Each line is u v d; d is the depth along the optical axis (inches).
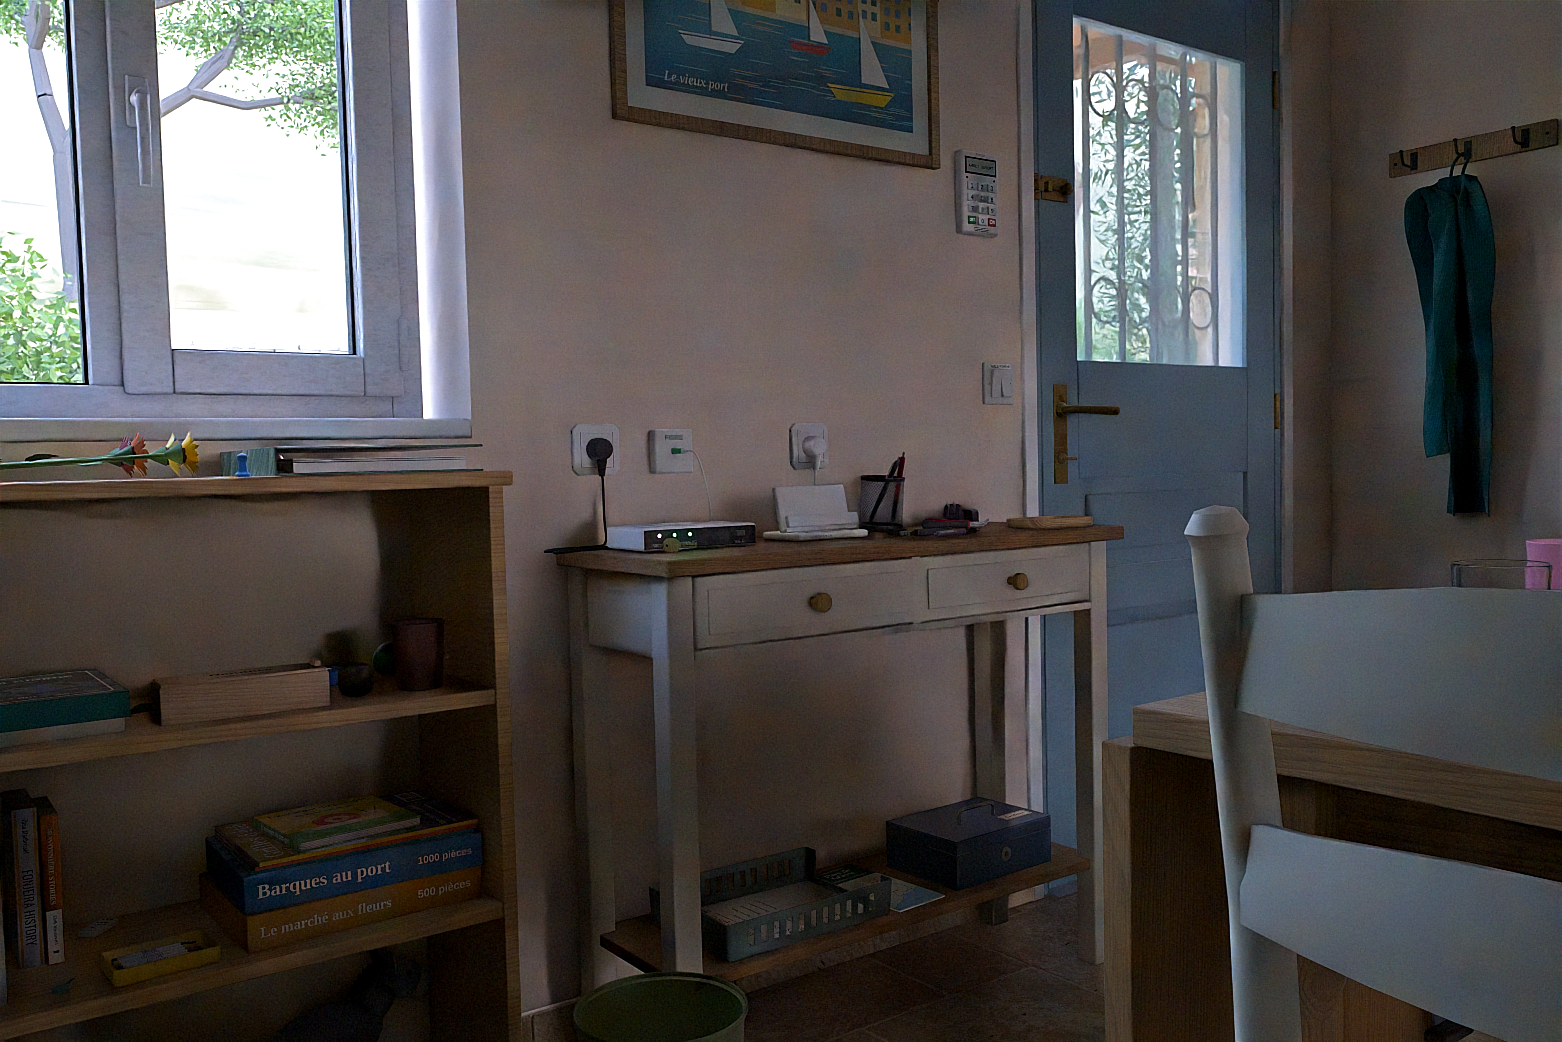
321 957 60.73
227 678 59.44
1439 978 22.51
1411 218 121.31
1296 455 129.50
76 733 55.67
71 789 64.32
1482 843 33.15
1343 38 130.00
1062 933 100.07
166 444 67.28
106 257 69.39
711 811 88.37
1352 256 130.38
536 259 79.50
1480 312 117.03
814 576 77.04
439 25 78.19
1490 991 21.71
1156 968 39.37
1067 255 108.39
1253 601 25.69
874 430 96.20
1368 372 129.63
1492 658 20.96
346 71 76.91
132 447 58.85
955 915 101.96
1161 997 39.56
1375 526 129.84
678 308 85.70
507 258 78.35
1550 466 116.22
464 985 71.06
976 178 100.50
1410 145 125.04
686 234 85.92
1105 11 110.43
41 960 59.19
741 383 88.90
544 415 80.10
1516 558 118.99
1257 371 125.12
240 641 68.92
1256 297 124.69
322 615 71.46
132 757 65.93
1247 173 123.27
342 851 62.86
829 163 92.98
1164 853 39.46
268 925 60.45
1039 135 105.97
